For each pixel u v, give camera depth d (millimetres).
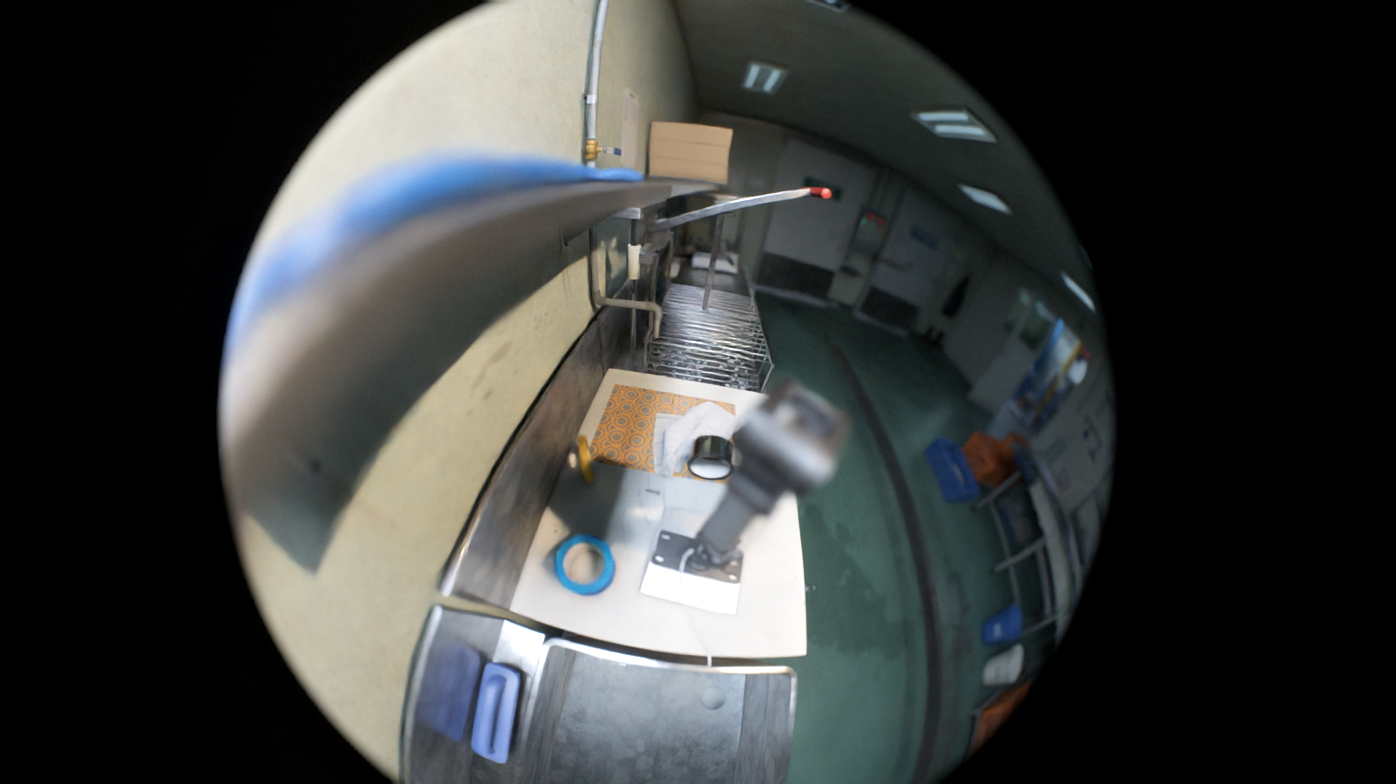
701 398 843
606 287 887
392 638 176
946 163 1014
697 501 609
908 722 541
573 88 297
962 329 3382
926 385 2749
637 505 590
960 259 2621
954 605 978
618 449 685
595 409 773
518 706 282
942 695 576
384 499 208
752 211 3236
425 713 138
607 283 887
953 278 2918
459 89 113
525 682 318
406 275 51
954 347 3636
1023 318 1552
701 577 483
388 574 199
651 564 494
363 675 101
